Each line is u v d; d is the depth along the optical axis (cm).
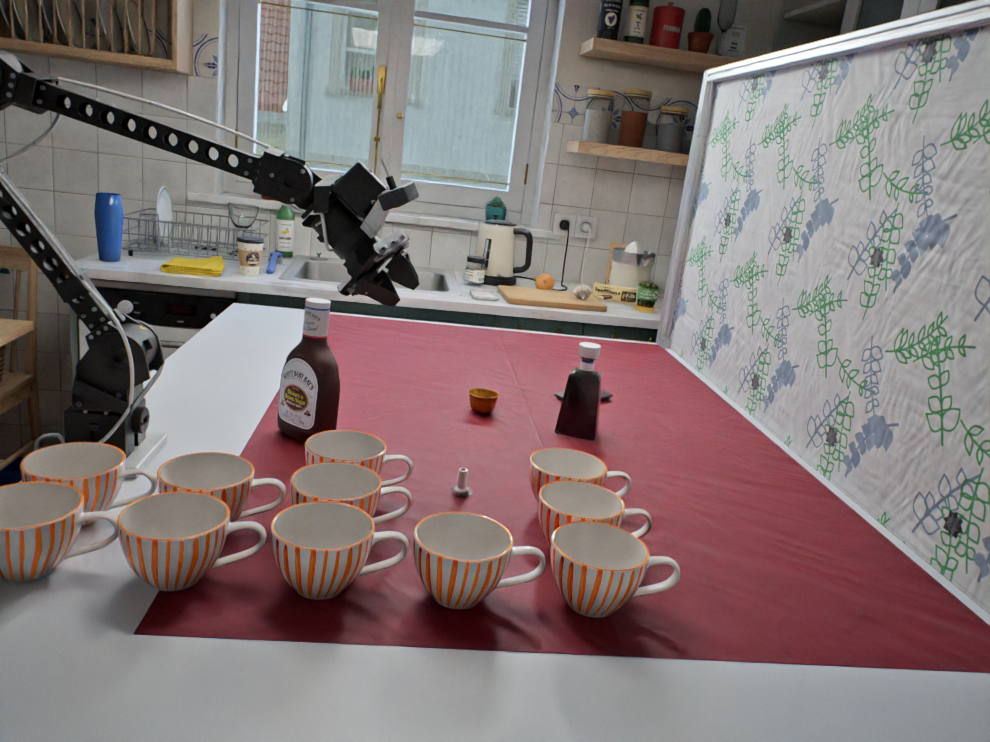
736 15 278.3
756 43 282.0
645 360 209.1
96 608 78.6
